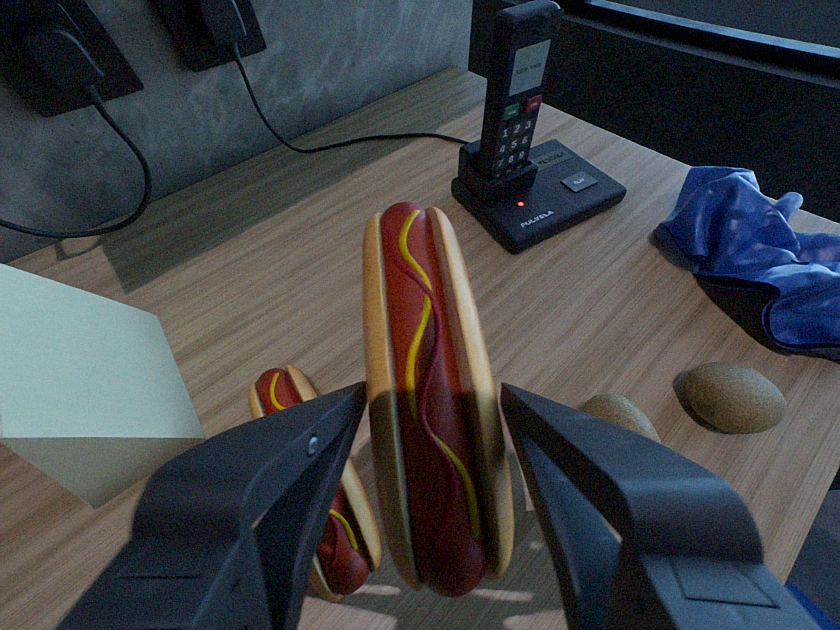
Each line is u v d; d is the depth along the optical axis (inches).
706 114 50.36
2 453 10.46
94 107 13.69
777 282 10.23
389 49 20.09
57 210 14.82
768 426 9.01
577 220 14.36
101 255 14.82
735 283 12.22
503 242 13.90
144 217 16.10
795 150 46.06
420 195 16.24
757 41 45.39
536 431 4.03
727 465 9.49
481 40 70.21
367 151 18.38
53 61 11.50
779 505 8.98
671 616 2.07
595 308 12.43
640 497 2.45
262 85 16.91
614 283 13.01
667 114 53.71
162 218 16.02
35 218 14.56
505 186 14.12
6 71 11.74
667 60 50.28
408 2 19.21
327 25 17.22
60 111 12.94
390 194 16.36
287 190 16.82
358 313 12.71
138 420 9.00
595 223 14.80
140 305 13.28
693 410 10.32
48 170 13.95
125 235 15.46
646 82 53.47
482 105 20.57
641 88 54.35
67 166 14.20
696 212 12.44
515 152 13.55
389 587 8.30
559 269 13.48
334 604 8.18
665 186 15.93
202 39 14.17
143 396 9.69
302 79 17.94
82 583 8.67
